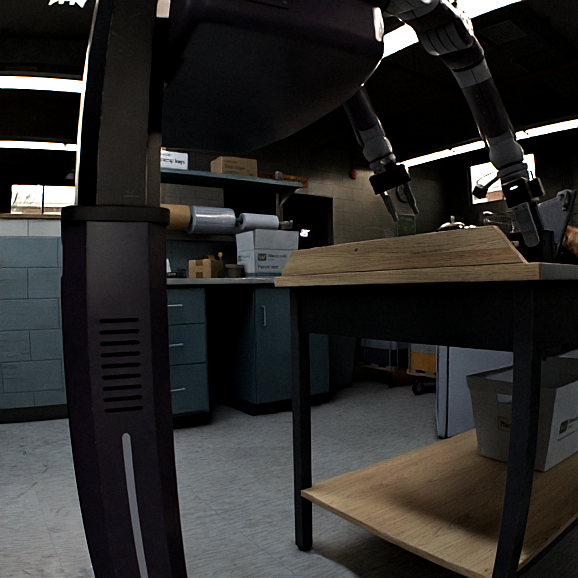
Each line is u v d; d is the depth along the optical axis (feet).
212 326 11.284
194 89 1.799
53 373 9.327
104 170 1.461
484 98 2.622
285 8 1.354
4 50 11.522
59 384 9.393
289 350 10.207
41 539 4.289
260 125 2.275
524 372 2.558
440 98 19.598
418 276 3.094
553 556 3.729
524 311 2.559
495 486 4.171
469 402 7.803
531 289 2.520
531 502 3.702
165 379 1.562
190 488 6.101
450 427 7.890
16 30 11.560
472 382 5.061
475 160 26.657
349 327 3.860
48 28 12.037
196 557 4.306
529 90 17.808
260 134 2.416
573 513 3.317
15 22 11.038
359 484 4.510
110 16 1.448
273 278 9.872
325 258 3.896
